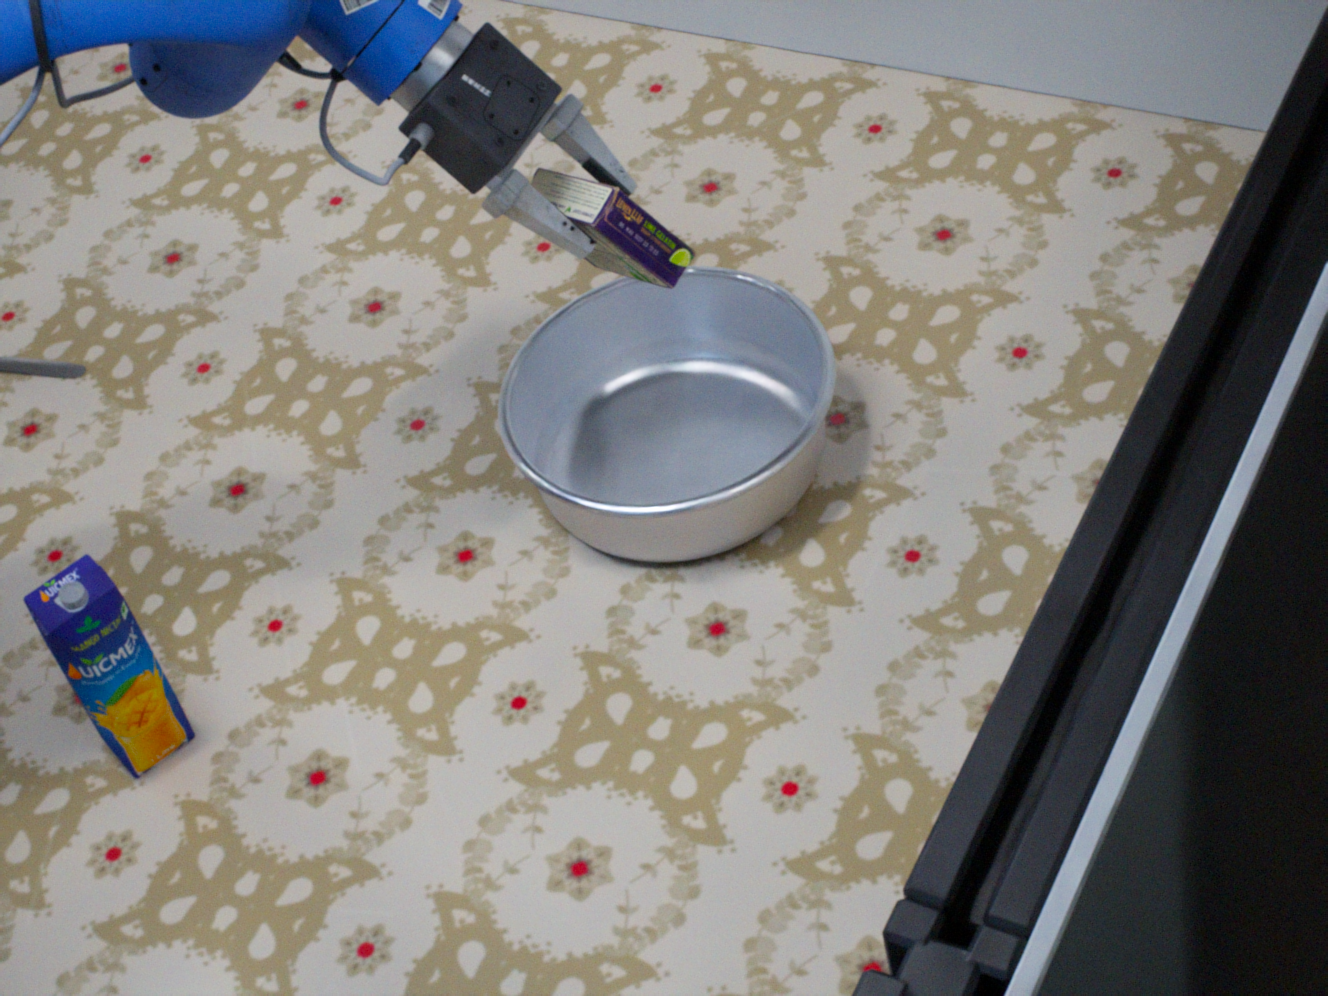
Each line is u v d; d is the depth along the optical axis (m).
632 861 1.378
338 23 1.320
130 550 1.617
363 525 1.593
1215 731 0.596
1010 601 1.454
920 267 1.662
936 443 1.551
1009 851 0.521
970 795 0.524
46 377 1.750
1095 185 1.686
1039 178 1.701
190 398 1.707
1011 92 1.769
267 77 1.947
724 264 1.700
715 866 1.365
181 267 1.806
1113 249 1.640
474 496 1.593
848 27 1.803
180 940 1.397
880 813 1.369
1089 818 0.515
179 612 1.571
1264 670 0.638
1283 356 0.595
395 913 1.383
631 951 1.338
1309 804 0.768
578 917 1.359
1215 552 0.557
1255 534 0.582
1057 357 1.582
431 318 1.718
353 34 1.322
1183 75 1.688
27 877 1.448
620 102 1.844
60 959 1.404
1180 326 0.607
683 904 1.352
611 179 1.397
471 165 1.358
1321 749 0.763
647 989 1.320
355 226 1.802
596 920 1.355
